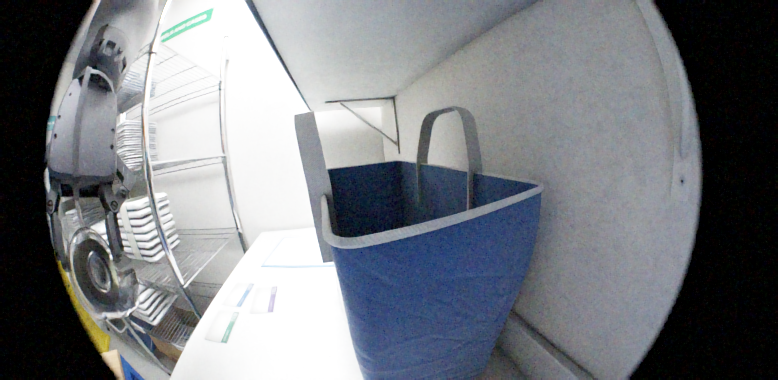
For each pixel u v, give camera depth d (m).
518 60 0.187
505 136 0.242
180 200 0.749
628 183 0.074
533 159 0.199
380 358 0.108
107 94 0.058
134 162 0.357
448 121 0.384
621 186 0.083
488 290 0.123
